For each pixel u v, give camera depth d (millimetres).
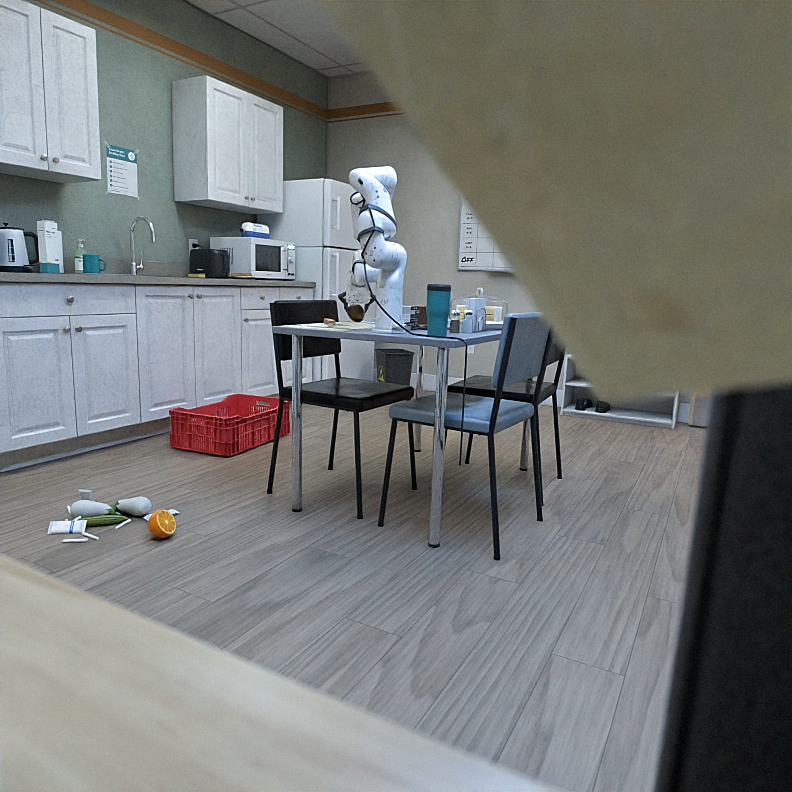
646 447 3603
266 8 3999
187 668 261
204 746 217
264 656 1472
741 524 250
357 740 223
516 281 4807
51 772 202
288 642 1533
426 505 2532
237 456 3141
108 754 211
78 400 2954
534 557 2072
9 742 214
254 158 4234
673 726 274
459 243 4972
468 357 5102
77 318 2898
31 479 2673
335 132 5395
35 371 2747
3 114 2751
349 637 1565
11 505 2364
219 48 4228
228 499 2522
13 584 325
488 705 1324
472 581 1888
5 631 282
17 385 2682
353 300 2510
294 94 4985
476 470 3041
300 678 1394
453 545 2148
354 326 2357
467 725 1260
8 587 322
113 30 3509
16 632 282
